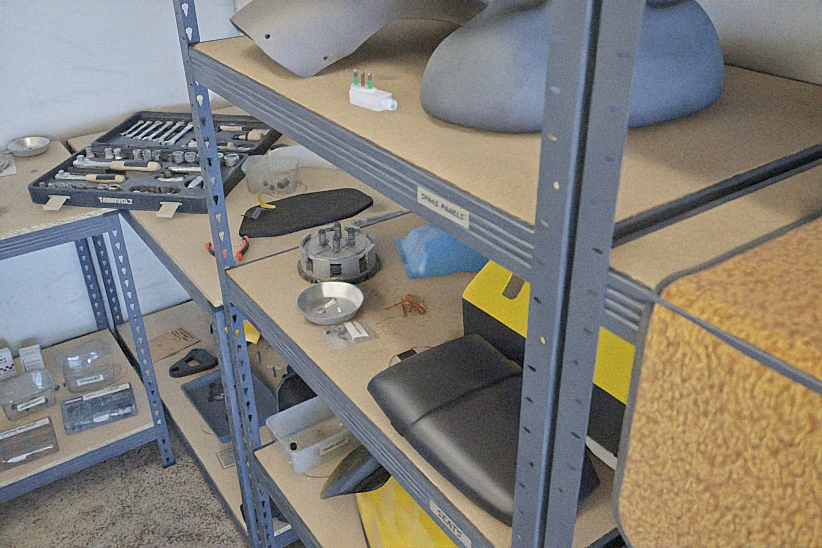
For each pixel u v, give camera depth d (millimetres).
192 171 2067
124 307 2769
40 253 2519
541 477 754
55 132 2393
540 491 764
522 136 859
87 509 2253
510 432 980
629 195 715
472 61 833
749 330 513
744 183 749
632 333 591
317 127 942
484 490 919
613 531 917
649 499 626
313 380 1223
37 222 1879
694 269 581
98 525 2200
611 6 513
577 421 678
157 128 2421
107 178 2016
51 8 2250
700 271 578
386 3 1089
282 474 1658
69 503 2275
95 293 2661
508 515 903
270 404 2348
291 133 1008
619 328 601
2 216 1912
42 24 2253
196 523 2197
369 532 1463
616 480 653
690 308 542
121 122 2385
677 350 551
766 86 1002
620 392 1049
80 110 2408
